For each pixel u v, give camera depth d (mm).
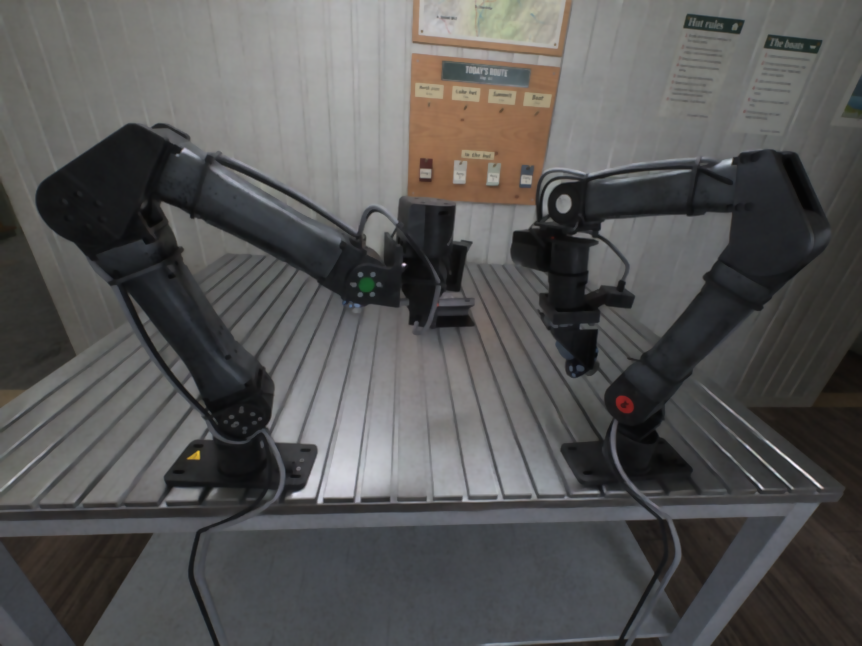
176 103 1242
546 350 901
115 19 1135
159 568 923
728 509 597
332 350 859
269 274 1226
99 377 700
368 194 1419
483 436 644
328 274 424
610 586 954
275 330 924
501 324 1009
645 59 1292
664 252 1623
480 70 1253
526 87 1286
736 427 690
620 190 482
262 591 892
